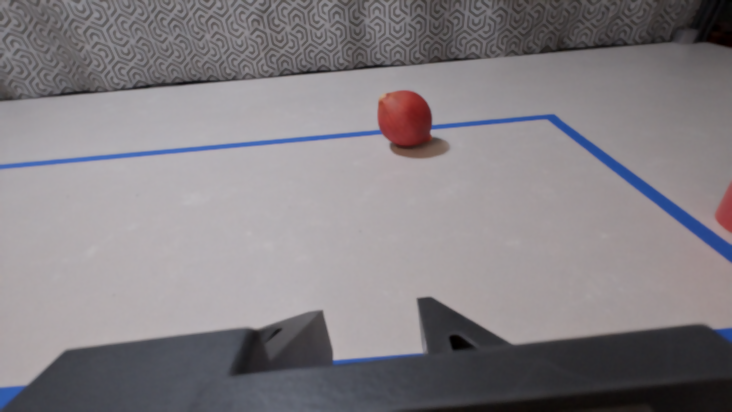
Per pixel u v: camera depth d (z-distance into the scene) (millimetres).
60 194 436
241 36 753
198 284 295
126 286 299
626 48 783
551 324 241
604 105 536
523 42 789
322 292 279
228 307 273
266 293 282
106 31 748
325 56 799
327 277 291
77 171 484
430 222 339
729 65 642
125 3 726
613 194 354
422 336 89
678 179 367
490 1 732
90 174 474
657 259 281
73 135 596
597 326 237
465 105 577
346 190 396
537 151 436
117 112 678
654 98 544
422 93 640
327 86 715
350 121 558
